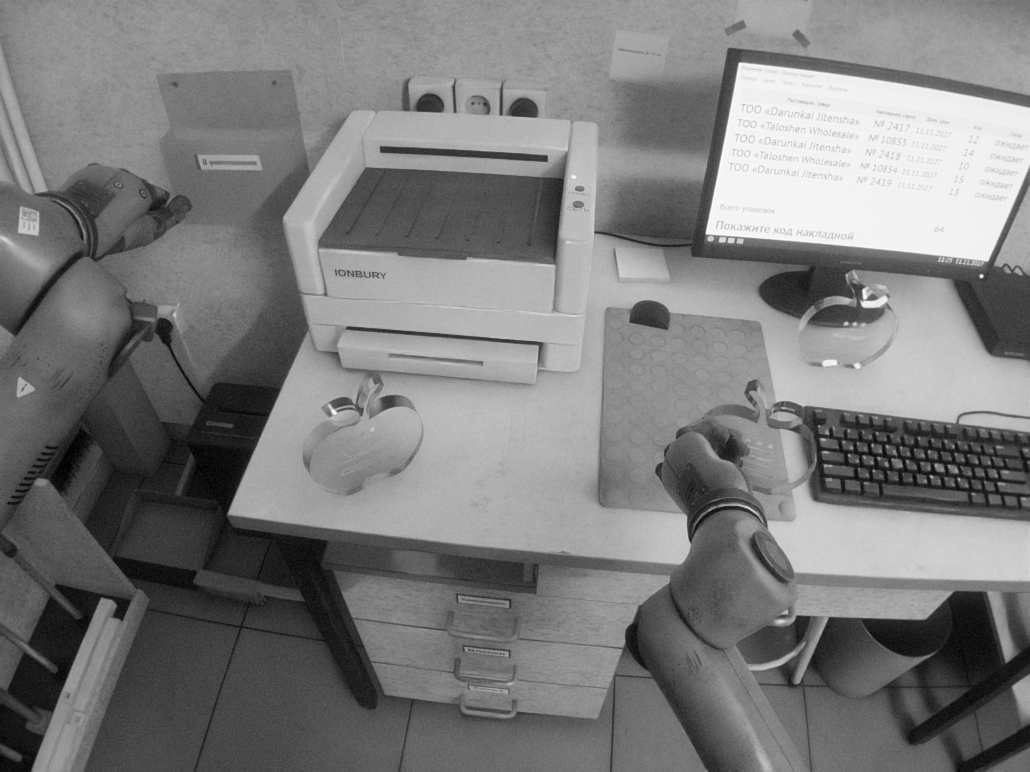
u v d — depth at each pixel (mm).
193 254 1303
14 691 1254
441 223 825
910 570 714
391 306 853
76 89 1049
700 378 902
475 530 746
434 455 814
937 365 938
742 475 570
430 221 832
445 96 992
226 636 1402
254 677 1345
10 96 1024
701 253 931
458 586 914
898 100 763
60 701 1219
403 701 1328
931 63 891
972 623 1435
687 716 469
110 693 1284
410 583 924
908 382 913
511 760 1254
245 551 1546
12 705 1108
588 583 793
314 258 811
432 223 829
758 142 818
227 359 1518
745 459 750
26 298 347
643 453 817
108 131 1109
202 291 1374
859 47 894
